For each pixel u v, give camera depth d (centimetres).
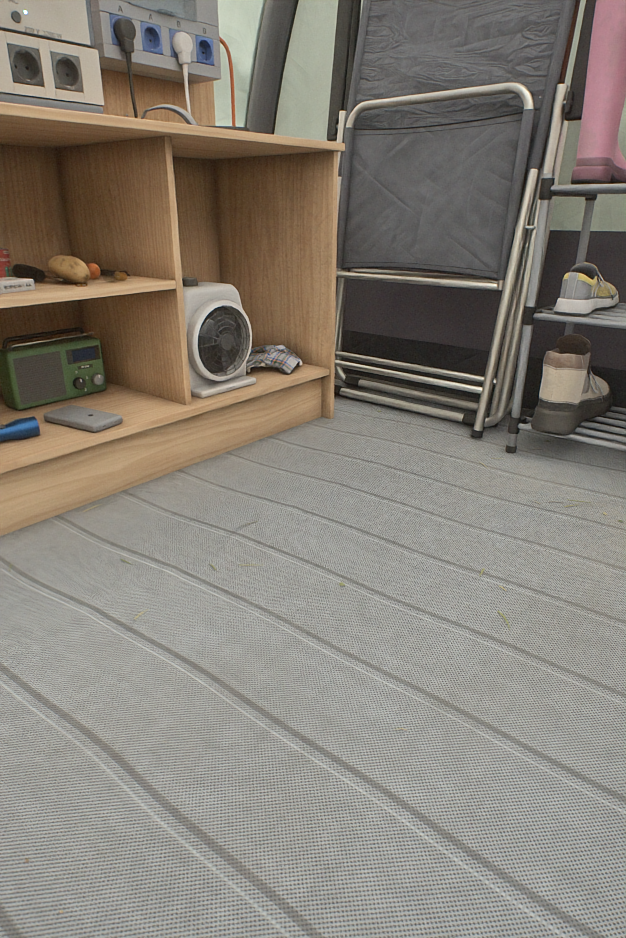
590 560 92.9
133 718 64.2
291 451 134.9
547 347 155.3
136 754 60.0
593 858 50.3
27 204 124.3
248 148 126.7
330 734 62.3
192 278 124.9
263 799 55.4
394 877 48.9
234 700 66.6
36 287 103.2
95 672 70.6
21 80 92.4
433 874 49.2
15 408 119.1
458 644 75.1
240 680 69.4
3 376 118.0
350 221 160.0
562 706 65.7
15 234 124.1
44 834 52.4
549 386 121.8
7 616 80.4
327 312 146.2
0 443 103.1
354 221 159.0
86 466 109.0
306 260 145.7
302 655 73.3
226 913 46.4
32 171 123.5
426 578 88.5
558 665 71.6
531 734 62.2
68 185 126.6
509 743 61.1
